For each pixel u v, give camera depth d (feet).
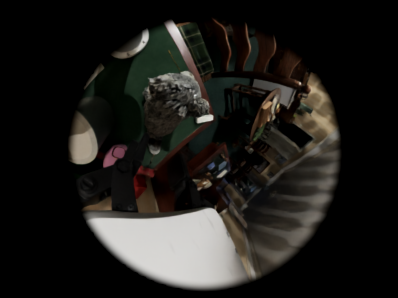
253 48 1.681
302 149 5.230
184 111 0.409
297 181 4.982
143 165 1.103
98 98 0.224
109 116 0.371
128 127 0.645
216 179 3.539
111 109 0.393
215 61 1.957
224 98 3.593
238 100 4.188
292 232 1.606
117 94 0.367
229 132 6.086
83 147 0.167
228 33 0.777
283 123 10.302
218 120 4.514
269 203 7.188
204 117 1.124
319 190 1.685
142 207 1.264
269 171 12.746
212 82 2.657
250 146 7.152
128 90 0.419
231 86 3.220
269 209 6.068
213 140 5.590
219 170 2.811
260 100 2.118
